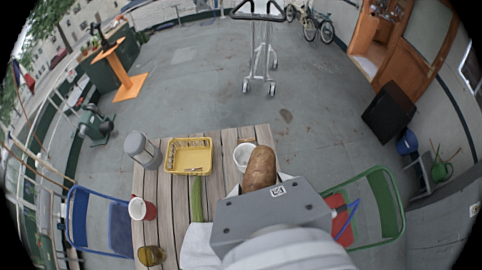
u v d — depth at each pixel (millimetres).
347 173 1243
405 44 917
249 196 181
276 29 2668
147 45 2727
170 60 2229
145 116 1655
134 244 417
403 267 571
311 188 156
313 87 1786
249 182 227
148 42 2817
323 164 1305
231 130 661
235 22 2920
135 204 461
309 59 2104
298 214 126
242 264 69
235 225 137
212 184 552
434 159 728
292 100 1680
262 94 1732
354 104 1652
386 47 2861
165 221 479
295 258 61
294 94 1725
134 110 1721
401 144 1209
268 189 183
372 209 1036
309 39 2341
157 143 642
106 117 1549
